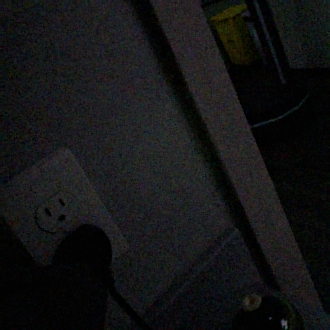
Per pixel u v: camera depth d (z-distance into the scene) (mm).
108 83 427
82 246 363
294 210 2105
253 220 559
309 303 652
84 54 409
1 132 362
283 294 550
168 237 484
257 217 564
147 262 466
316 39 3130
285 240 606
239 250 535
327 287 1650
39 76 381
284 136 2770
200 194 514
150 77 460
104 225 401
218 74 507
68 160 375
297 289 630
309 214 2044
